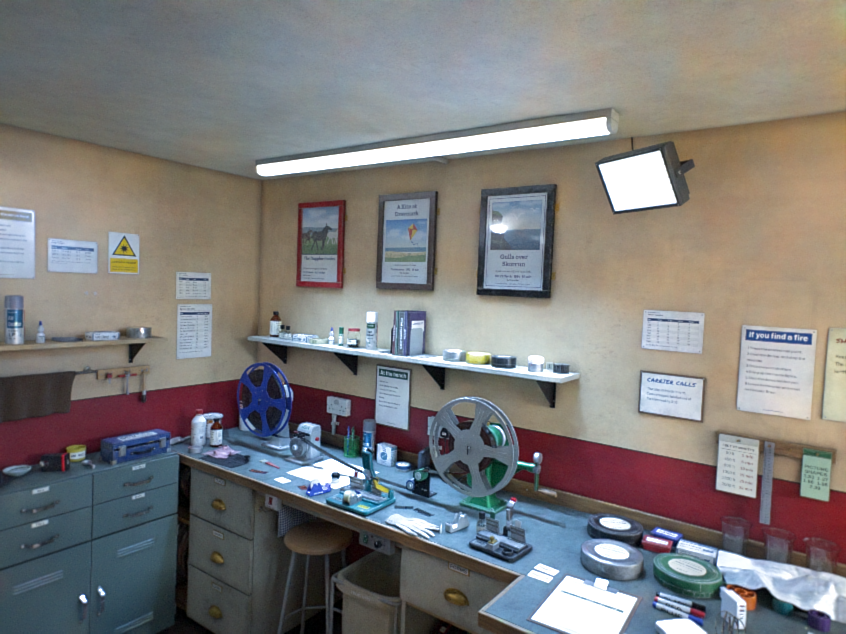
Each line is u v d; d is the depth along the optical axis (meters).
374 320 2.882
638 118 1.993
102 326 2.828
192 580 2.910
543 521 2.250
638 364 2.239
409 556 2.104
